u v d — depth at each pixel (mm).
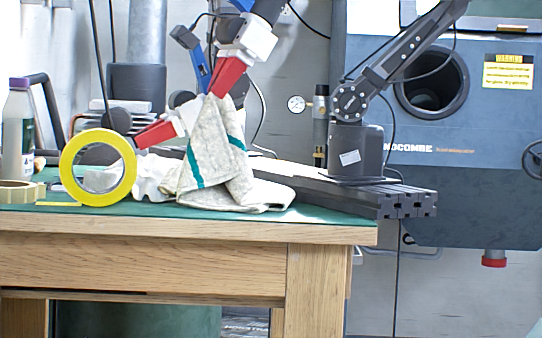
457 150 3404
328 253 1922
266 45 2028
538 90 3393
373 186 2024
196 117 2155
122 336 2613
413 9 3382
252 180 1986
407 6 3385
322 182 2040
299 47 4060
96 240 1911
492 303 4168
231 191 1979
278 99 4076
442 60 3409
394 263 4145
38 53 2960
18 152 2151
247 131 4085
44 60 3056
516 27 3352
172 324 2631
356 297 4153
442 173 3470
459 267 4152
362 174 2070
